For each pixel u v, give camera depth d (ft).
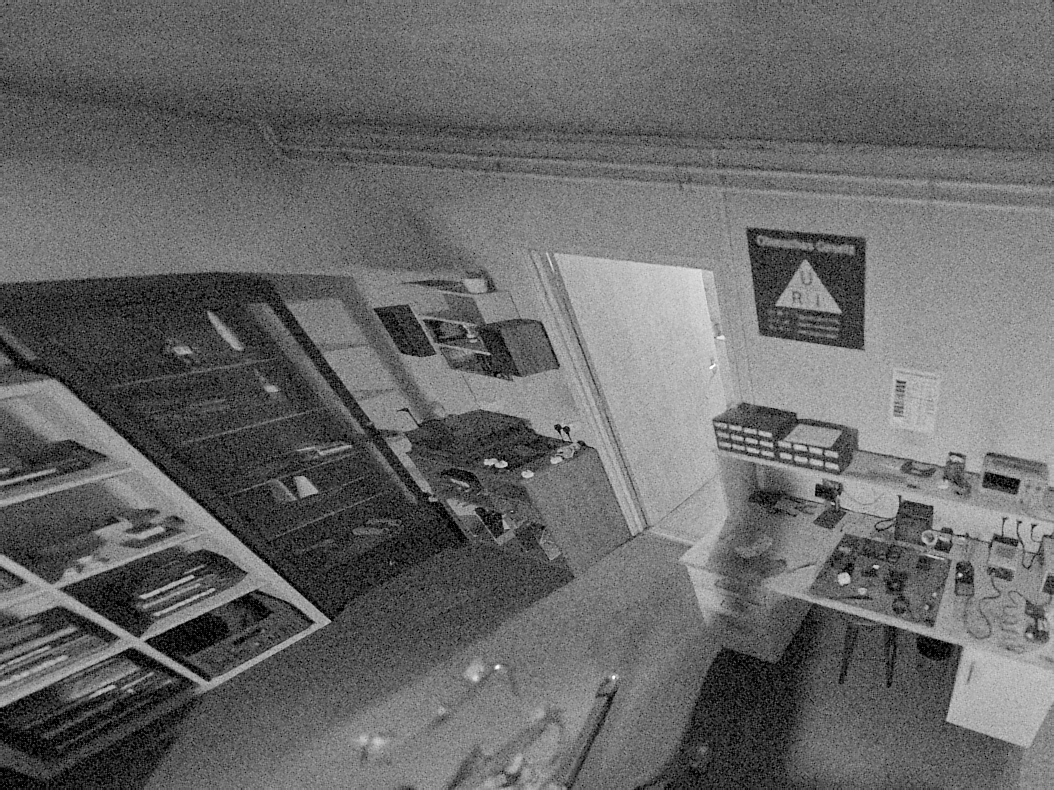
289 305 6.880
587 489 8.215
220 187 6.092
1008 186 4.026
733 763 5.786
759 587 5.772
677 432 10.037
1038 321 4.768
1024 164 4.060
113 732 5.533
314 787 5.261
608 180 5.123
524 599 7.878
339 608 7.459
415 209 6.442
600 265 7.369
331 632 7.058
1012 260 4.520
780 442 5.688
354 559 7.355
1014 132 3.256
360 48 2.382
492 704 4.106
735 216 5.113
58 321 4.696
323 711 6.012
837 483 6.959
